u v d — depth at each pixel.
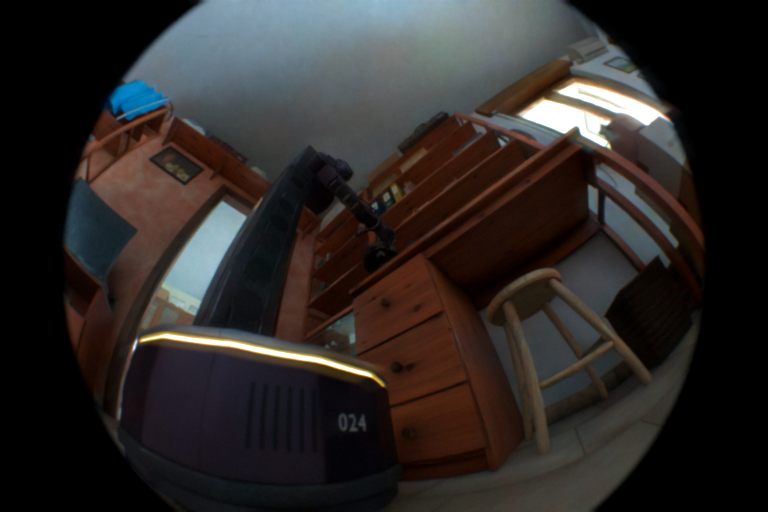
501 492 0.185
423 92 1.908
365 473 0.182
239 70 1.390
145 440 0.080
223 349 0.183
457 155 1.350
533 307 0.665
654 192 0.269
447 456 0.397
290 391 0.193
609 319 0.502
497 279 1.023
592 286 0.717
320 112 1.935
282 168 2.296
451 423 0.426
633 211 0.453
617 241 0.651
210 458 0.105
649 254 0.527
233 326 0.276
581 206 0.743
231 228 2.716
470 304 0.987
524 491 0.154
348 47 1.485
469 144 1.388
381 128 2.159
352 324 1.370
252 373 0.184
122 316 0.632
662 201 0.247
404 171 1.759
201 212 1.428
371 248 1.076
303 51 1.433
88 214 0.415
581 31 0.922
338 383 0.239
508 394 0.678
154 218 1.040
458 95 1.944
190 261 2.956
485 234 0.794
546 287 0.582
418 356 0.584
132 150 0.908
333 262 1.941
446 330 0.567
